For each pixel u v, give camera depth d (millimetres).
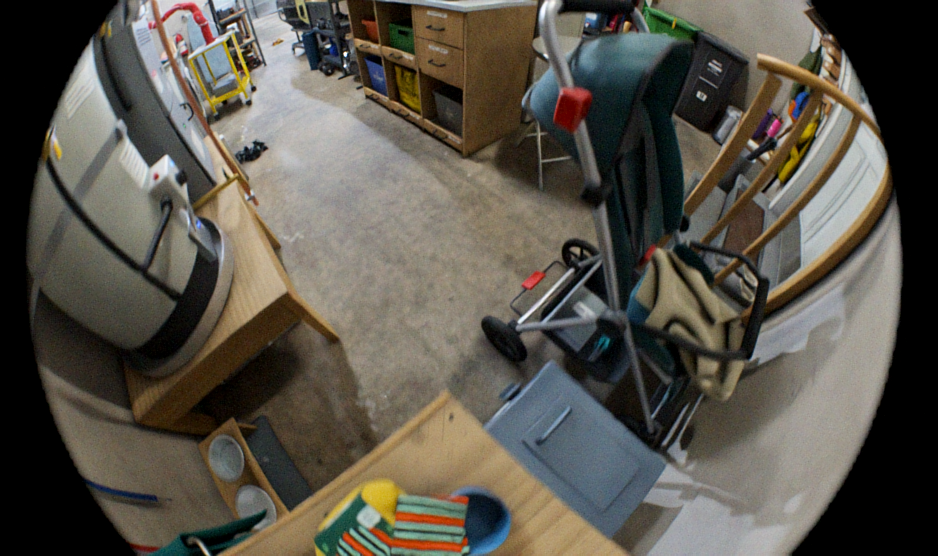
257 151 1789
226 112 2299
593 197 429
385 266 1342
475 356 1135
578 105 344
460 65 1246
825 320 391
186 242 623
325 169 1703
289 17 2625
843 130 484
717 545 261
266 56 3237
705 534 320
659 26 1777
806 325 471
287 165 1742
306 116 2076
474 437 352
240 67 2937
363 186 1615
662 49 290
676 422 833
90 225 250
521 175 1672
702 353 456
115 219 361
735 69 1499
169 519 347
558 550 265
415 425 358
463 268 1341
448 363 1119
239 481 683
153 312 510
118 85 370
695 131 2158
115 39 240
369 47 1646
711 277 680
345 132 1915
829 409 232
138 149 599
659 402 796
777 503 209
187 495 508
